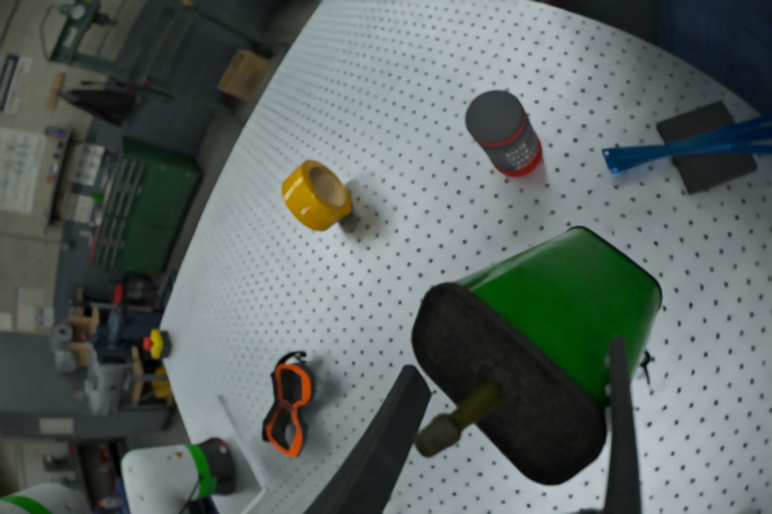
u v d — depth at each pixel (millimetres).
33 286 3085
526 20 359
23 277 2936
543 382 76
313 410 600
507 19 381
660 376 247
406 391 105
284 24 2500
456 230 445
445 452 423
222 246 880
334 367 575
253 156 824
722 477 159
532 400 80
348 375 553
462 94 443
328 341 589
